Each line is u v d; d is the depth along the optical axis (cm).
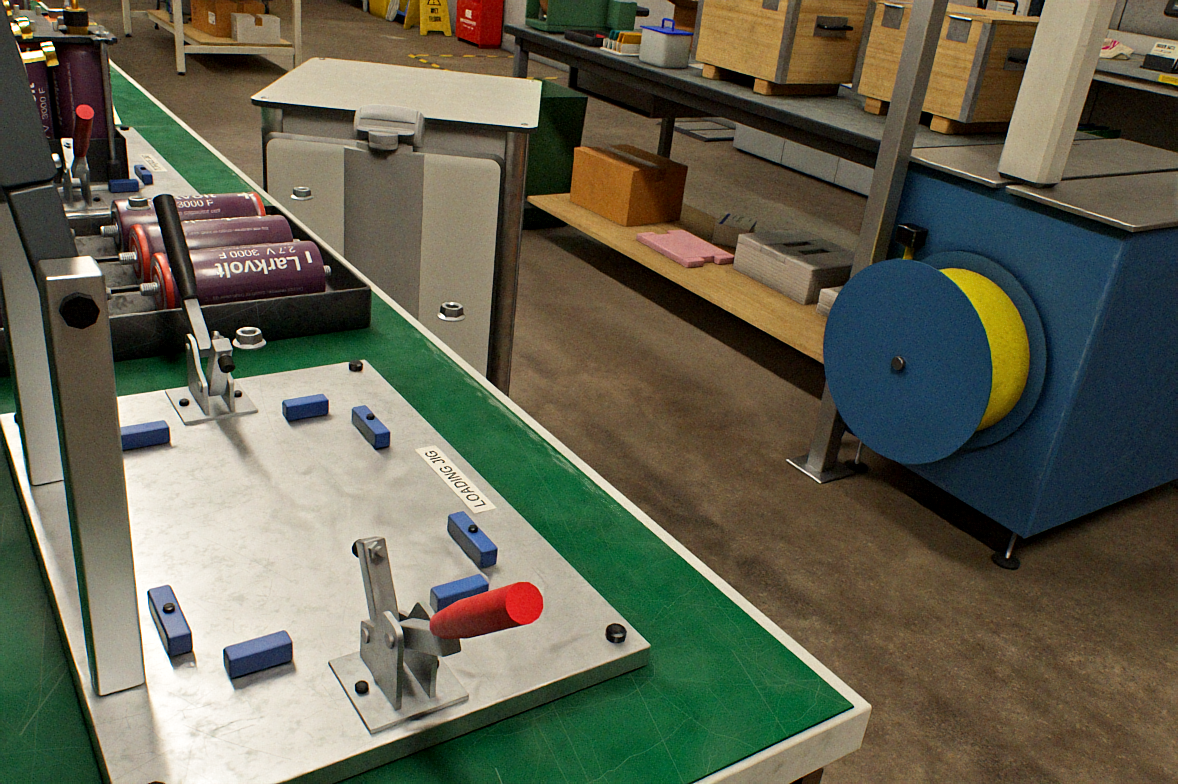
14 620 54.4
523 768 48.9
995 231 206.2
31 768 45.9
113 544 45.1
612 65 307.8
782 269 310.1
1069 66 190.7
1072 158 235.2
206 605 54.8
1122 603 212.8
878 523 231.4
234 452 69.3
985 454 216.6
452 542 62.5
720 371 299.2
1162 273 196.2
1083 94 194.5
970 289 201.6
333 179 150.1
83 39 112.3
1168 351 212.1
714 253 334.1
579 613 57.6
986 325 196.7
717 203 473.2
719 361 305.8
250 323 87.7
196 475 66.2
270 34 634.4
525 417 82.1
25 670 51.2
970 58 236.1
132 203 60.4
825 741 54.4
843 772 161.9
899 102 212.7
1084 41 188.4
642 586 63.0
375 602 50.5
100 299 40.5
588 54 317.1
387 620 47.9
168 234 75.9
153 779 44.2
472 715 50.0
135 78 589.4
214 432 71.4
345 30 858.9
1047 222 196.6
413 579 58.8
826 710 54.8
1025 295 201.2
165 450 68.6
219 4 629.8
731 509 230.2
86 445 42.6
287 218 108.8
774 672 57.1
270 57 700.9
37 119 38.9
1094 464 215.2
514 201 161.7
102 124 117.6
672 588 63.2
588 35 339.7
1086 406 202.0
